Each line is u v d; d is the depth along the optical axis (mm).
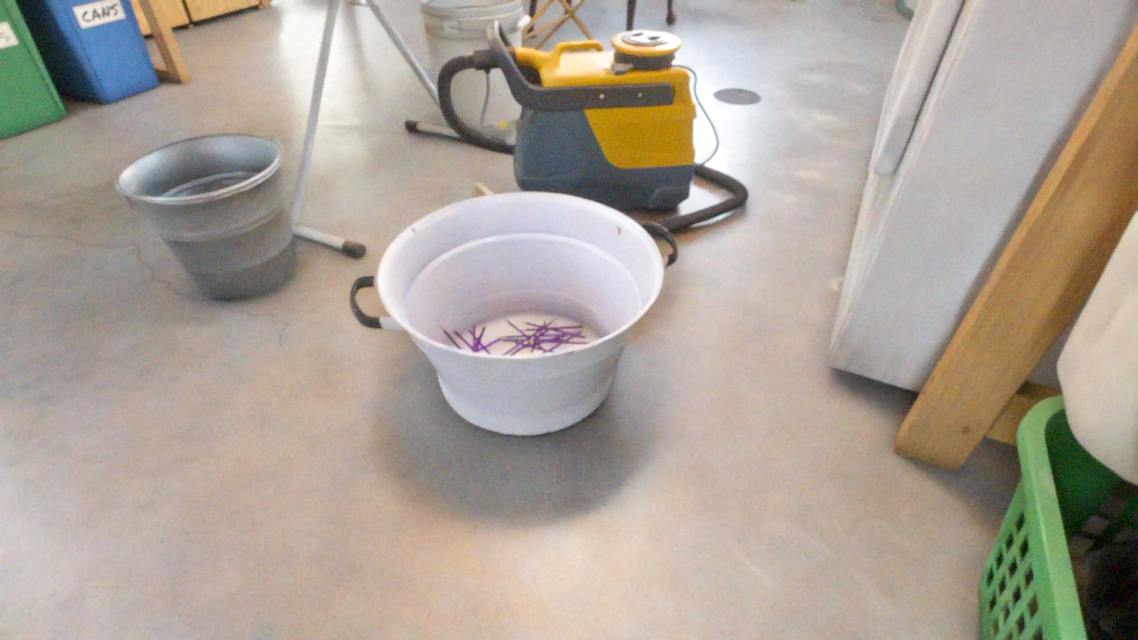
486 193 1387
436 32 1662
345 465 912
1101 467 699
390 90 2157
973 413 827
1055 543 541
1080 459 703
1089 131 587
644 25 2827
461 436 954
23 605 750
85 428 967
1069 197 626
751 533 825
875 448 936
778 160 1719
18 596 759
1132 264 510
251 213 1120
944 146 763
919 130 793
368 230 1429
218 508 855
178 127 1901
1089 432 524
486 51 1283
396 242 960
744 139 1831
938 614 742
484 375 818
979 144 745
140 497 869
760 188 1590
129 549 807
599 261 1073
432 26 1660
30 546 810
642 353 1102
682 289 1251
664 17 2940
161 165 1197
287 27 2800
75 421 978
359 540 817
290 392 1027
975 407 820
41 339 1131
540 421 935
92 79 1992
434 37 1669
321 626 731
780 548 808
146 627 730
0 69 1763
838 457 923
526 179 1396
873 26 2815
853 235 1412
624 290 1024
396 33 1424
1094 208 622
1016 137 723
